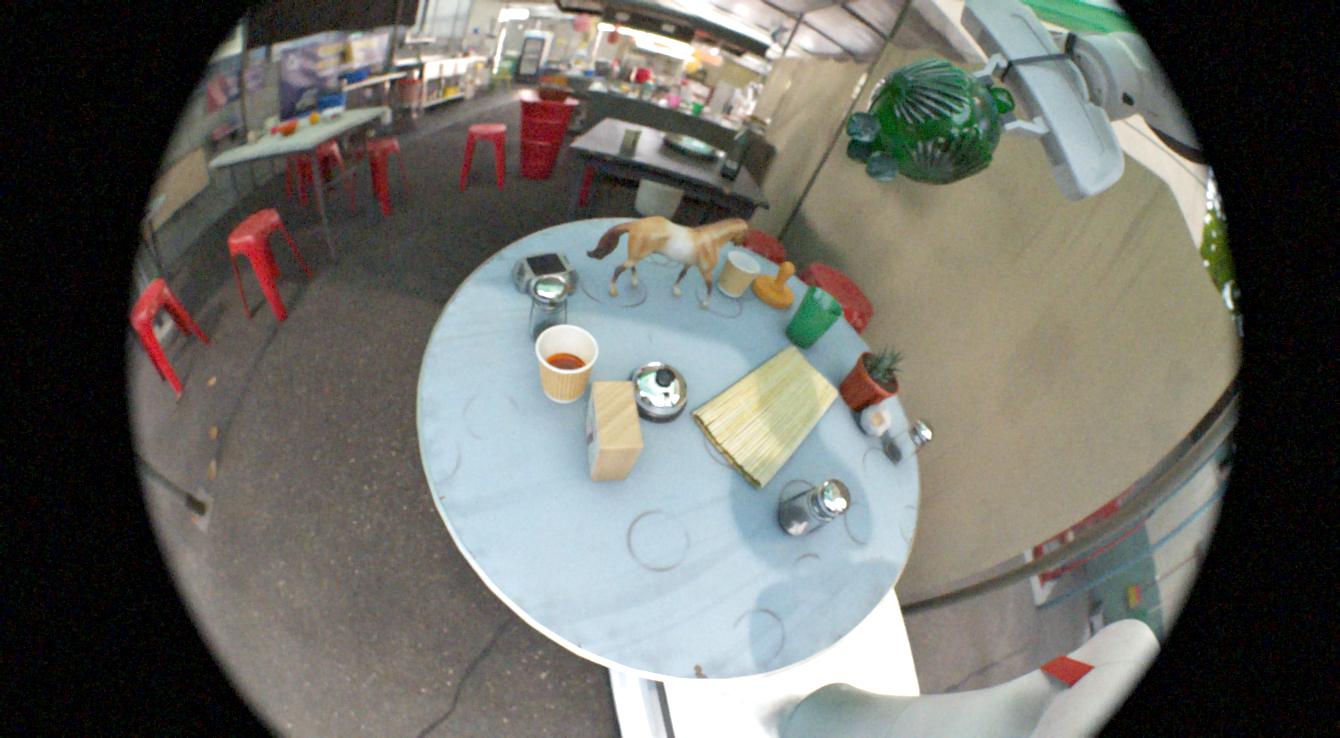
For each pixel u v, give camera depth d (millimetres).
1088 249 405
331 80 1355
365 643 375
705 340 489
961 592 597
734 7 2964
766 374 468
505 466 275
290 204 1158
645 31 2936
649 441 350
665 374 359
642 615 228
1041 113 106
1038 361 583
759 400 434
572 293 459
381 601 487
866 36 2018
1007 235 699
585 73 3018
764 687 251
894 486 420
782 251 1618
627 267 448
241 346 573
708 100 9253
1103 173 83
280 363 683
